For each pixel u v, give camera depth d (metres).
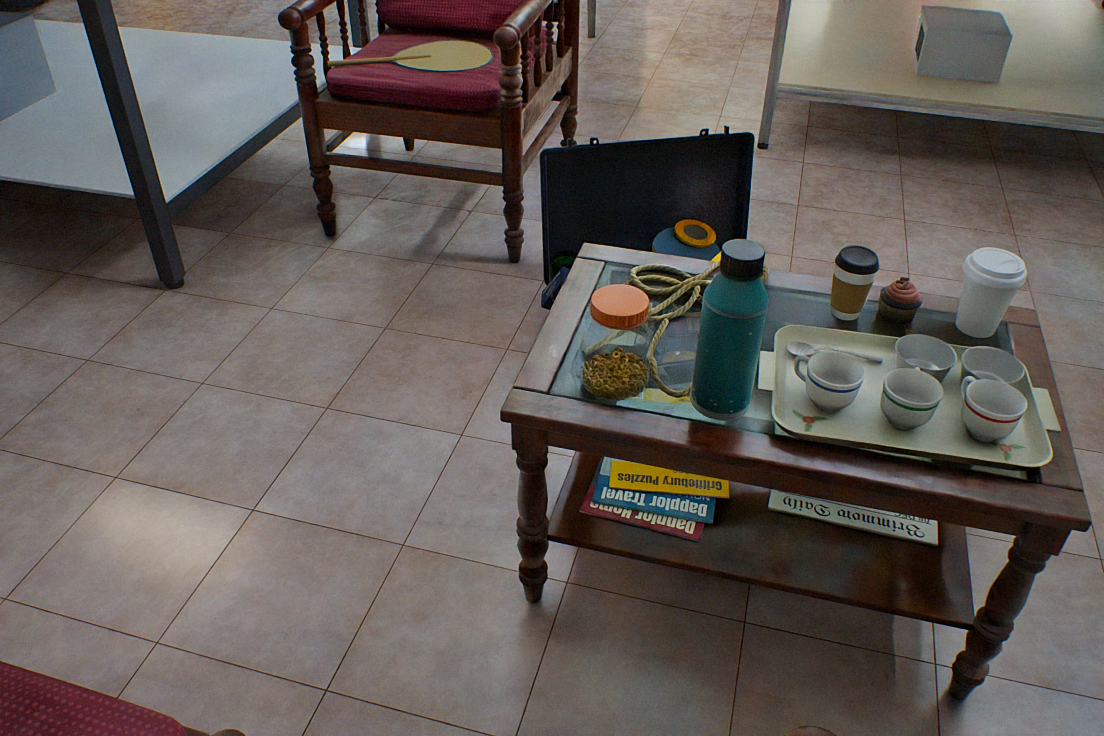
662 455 1.231
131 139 2.013
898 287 1.375
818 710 1.350
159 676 1.389
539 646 1.440
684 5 4.244
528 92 2.207
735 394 1.181
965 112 2.717
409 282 2.296
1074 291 2.280
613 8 4.196
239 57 2.957
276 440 1.823
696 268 1.523
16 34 2.536
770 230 2.520
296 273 2.329
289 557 1.582
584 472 1.543
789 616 1.487
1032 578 1.175
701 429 1.199
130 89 1.971
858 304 1.376
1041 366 1.312
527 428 1.250
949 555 1.398
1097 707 1.350
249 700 1.359
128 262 2.371
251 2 4.273
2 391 1.942
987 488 1.113
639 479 1.509
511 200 2.246
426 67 2.227
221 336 2.107
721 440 1.182
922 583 1.355
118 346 2.074
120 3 4.277
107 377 1.983
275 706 1.351
